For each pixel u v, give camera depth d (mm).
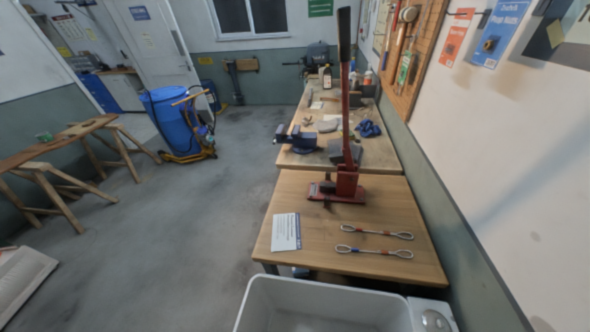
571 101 282
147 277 1422
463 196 502
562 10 298
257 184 2137
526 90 350
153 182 2285
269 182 2150
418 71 754
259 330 653
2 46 1707
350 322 728
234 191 2075
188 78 2981
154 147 2942
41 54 1943
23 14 1806
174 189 2163
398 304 551
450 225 549
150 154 2410
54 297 1352
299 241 642
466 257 480
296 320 745
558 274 288
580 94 272
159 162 2542
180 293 1323
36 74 1917
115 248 1628
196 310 1239
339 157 661
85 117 2323
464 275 484
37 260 1405
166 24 2529
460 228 507
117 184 2300
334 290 577
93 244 1672
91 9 3320
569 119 284
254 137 2978
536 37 336
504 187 386
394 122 1080
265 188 2079
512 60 380
